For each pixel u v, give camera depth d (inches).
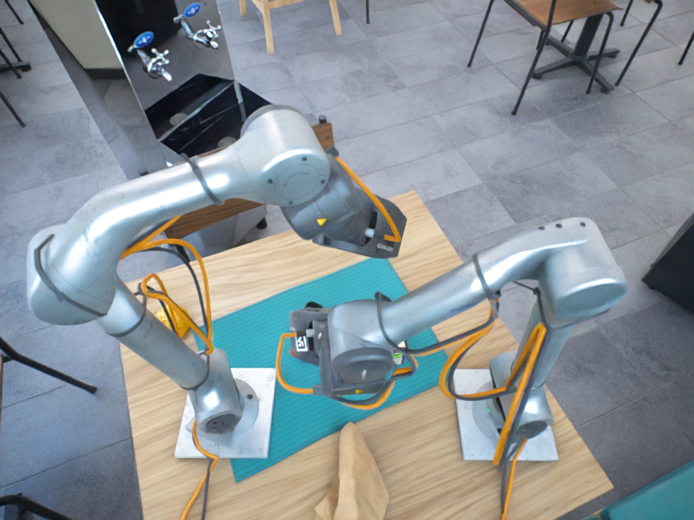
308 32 115.17
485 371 33.16
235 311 36.65
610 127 93.54
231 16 119.97
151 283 38.39
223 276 38.71
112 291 16.70
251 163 15.15
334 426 31.49
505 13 119.40
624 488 55.85
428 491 29.26
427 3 122.75
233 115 58.20
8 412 61.87
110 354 66.48
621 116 95.47
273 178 15.30
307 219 17.90
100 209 14.77
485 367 33.92
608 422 60.31
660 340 66.83
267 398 32.21
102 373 64.92
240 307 37.00
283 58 108.78
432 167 87.53
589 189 83.89
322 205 17.74
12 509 53.82
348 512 25.41
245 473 29.86
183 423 31.29
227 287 38.09
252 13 120.73
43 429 60.55
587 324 68.42
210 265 39.37
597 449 58.42
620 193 83.25
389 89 101.52
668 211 80.72
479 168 87.25
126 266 75.24
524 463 30.14
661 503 38.57
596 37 112.52
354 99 99.62
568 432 31.23
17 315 70.28
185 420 31.40
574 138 91.77
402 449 30.72
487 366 33.96
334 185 17.56
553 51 109.27
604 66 105.60
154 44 45.74
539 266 16.91
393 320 18.09
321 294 37.52
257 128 15.78
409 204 43.08
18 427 60.73
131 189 15.00
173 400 32.76
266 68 106.54
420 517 28.44
